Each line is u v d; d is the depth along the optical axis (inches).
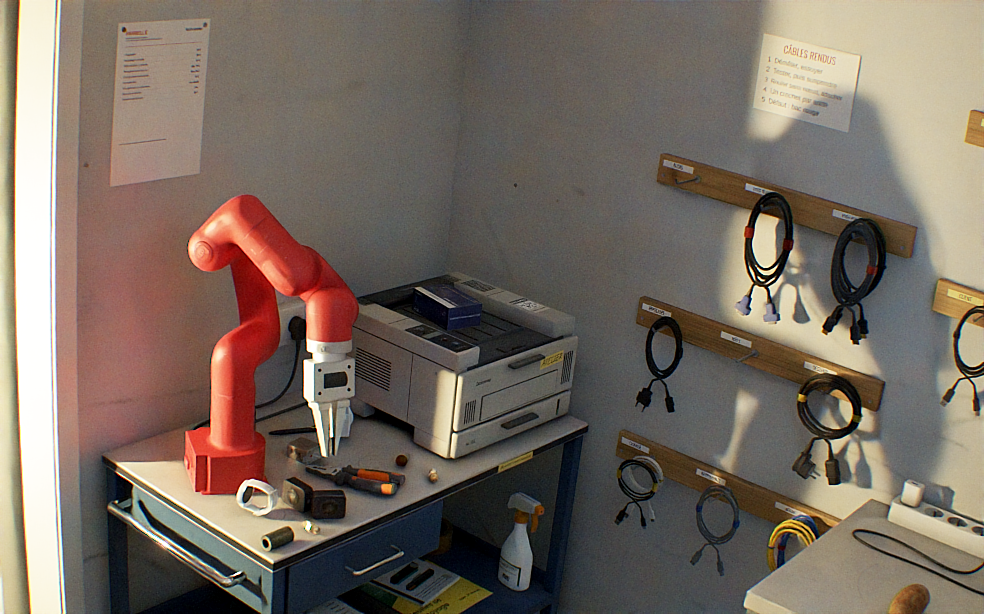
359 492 97.58
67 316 92.89
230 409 93.86
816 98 98.00
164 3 91.66
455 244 124.45
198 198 99.91
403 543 97.80
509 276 121.06
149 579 107.50
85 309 94.54
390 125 114.07
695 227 107.46
